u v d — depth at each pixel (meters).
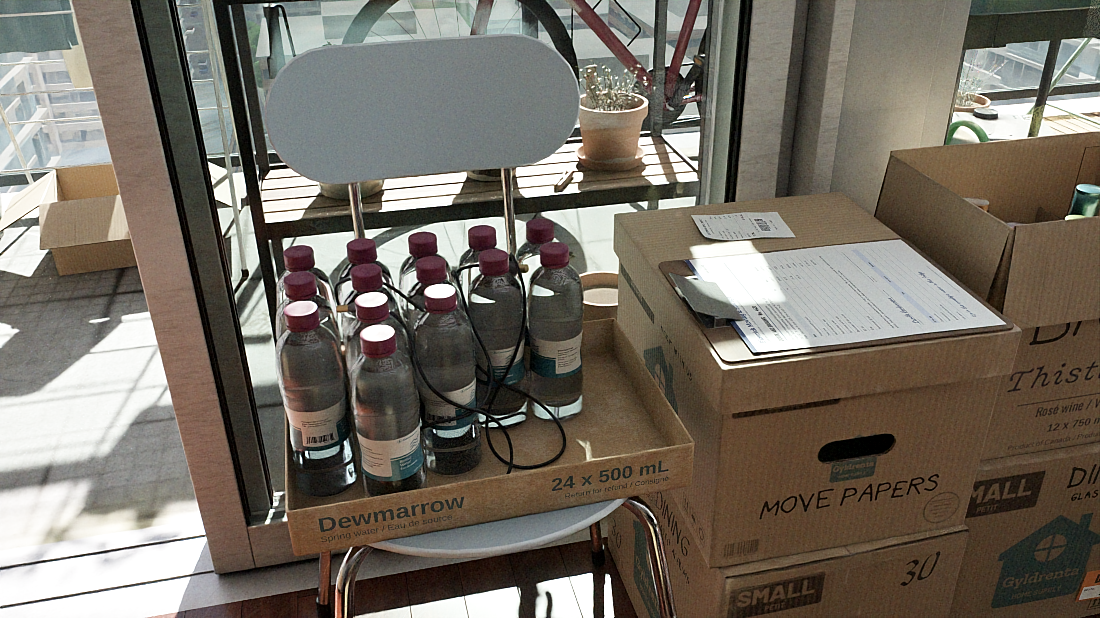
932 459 1.048
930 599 1.148
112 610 1.428
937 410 1.013
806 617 1.102
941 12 1.312
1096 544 1.323
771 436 0.979
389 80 1.114
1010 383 1.162
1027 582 1.330
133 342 2.136
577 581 1.477
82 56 2.433
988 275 1.091
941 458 1.050
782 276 1.082
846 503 1.051
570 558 1.521
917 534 1.100
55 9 2.227
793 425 0.978
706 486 1.027
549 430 1.057
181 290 1.247
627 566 1.426
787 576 1.062
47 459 1.762
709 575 1.083
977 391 1.013
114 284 2.389
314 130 1.093
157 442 1.805
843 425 0.994
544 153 1.166
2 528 1.597
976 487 1.215
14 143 2.622
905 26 1.309
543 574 1.491
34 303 2.305
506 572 1.495
